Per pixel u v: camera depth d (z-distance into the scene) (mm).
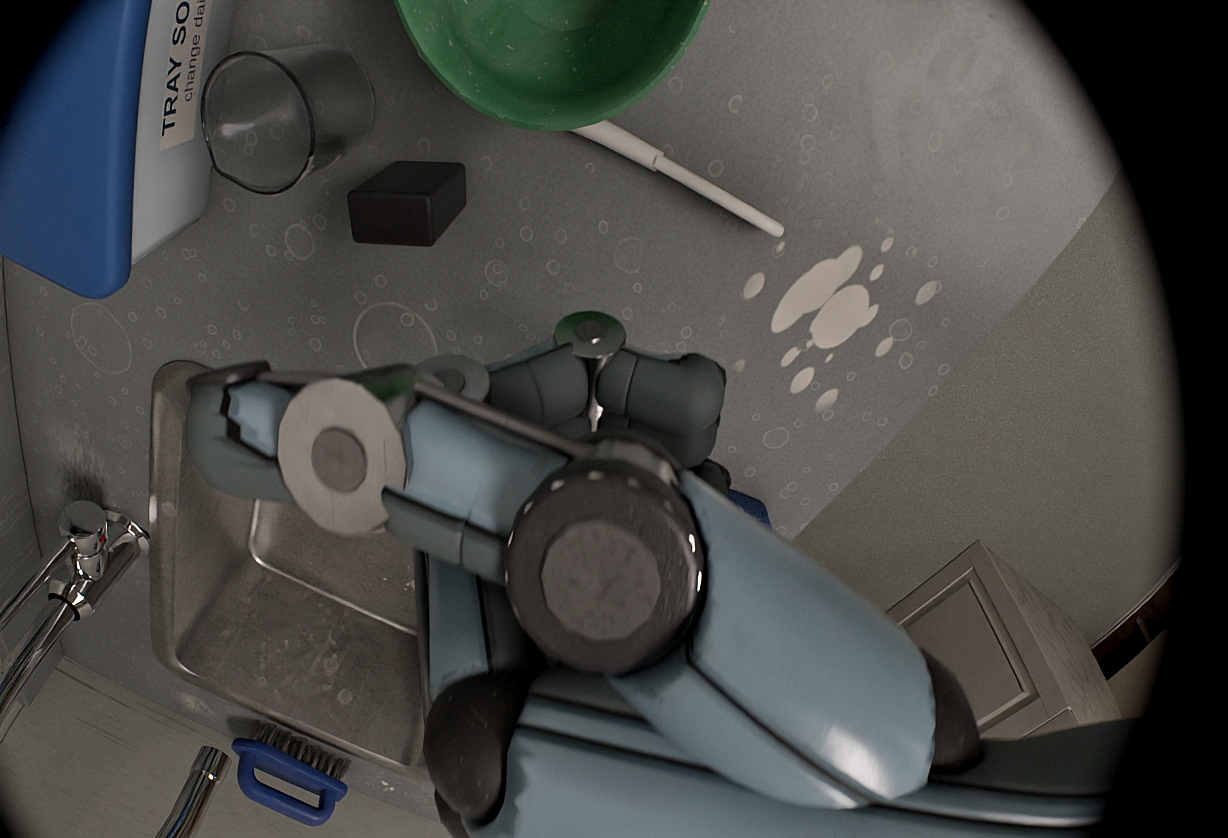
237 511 585
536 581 64
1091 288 1055
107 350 353
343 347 334
